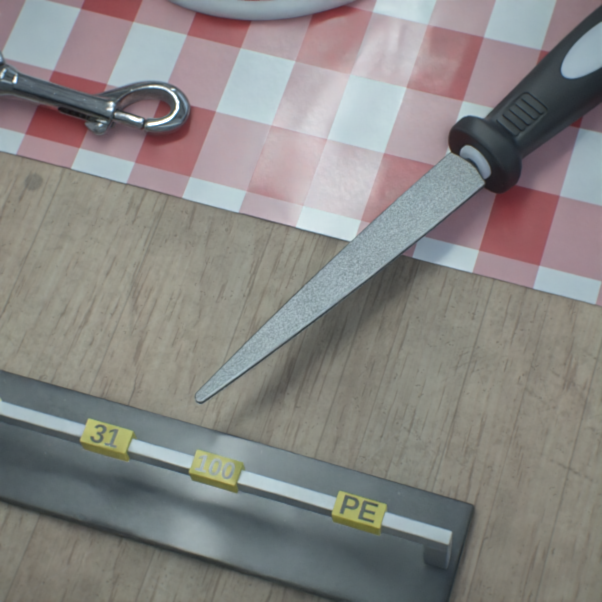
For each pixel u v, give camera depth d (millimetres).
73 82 621
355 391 559
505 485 541
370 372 562
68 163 606
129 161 605
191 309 577
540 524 535
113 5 636
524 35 618
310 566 528
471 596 526
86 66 624
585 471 542
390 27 624
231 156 603
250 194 595
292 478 542
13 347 575
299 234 588
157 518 538
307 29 626
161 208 596
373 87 612
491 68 613
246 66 620
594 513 535
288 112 610
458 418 553
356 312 573
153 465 547
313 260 583
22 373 570
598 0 623
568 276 573
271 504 538
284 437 553
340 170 597
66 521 545
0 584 537
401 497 536
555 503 538
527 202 587
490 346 564
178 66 622
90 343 574
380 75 614
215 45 625
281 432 554
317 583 525
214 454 516
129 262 587
